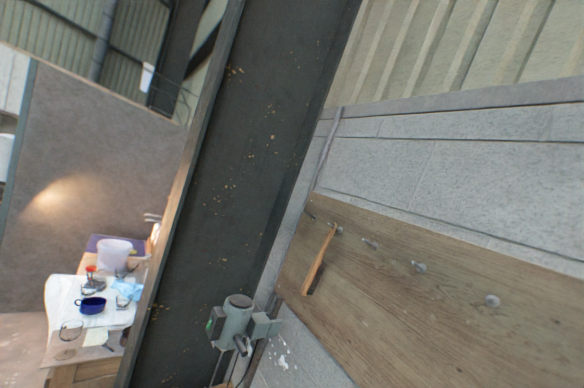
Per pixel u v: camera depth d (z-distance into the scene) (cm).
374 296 65.0
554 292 40.0
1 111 282.8
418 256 58.2
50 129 176.9
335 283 76.4
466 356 47.2
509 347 42.8
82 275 149.3
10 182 173.4
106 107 191.9
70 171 191.2
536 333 40.6
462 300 49.5
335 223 76.1
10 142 169.7
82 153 192.1
